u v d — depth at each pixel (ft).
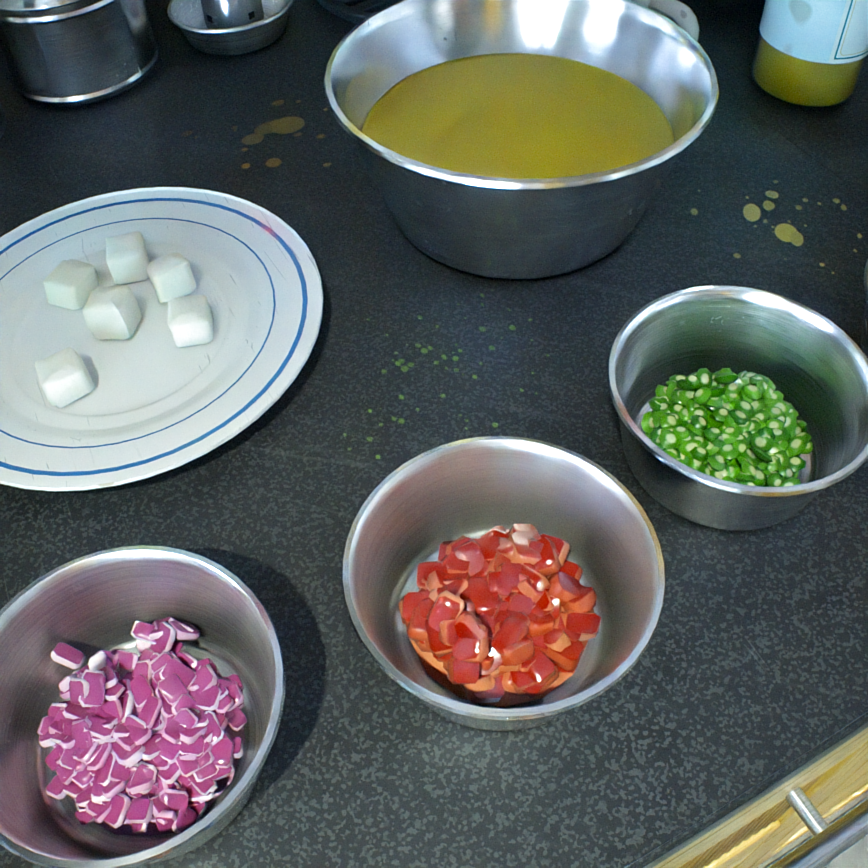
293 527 1.029
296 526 1.029
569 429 1.104
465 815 0.825
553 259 1.210
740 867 2.457
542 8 1.374
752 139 1.474
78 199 1.428
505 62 1.405
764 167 1.425
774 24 1.460
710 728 0.868
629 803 0.827
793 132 1.486
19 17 1.462
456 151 1.257
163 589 0.894
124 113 1.583
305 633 0.946
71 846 0.782
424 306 1.245
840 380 1.022
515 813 0.825
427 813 0.828
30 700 0.861
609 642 0.916
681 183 1.402
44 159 1.504
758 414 1.026
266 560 1.003
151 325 1.214
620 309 1.231
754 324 1.081
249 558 1.005
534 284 1.266
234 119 1.554
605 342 1.193
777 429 1.014
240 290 1.244
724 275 1.268
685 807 0.822
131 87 1.627
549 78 1.372
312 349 1.201
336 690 0.906
